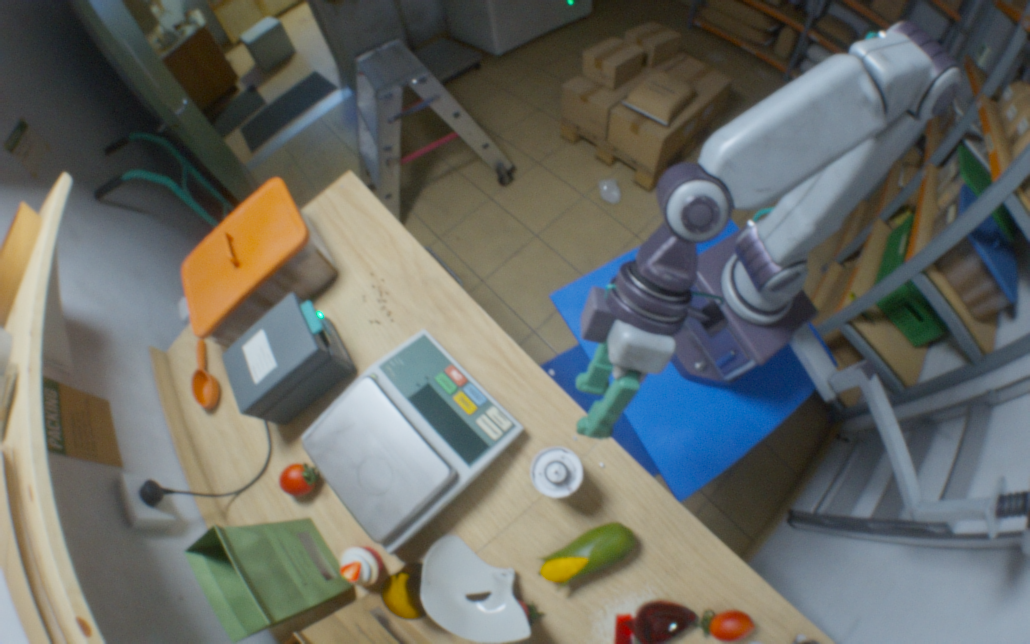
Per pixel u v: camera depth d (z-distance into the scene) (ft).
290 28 10.986
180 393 2.084
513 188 6.188
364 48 7.244
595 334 1.003
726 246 1.904
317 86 8.343
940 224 2.037
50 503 0.301
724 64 7.453
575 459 1.521
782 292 1.481
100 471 0.994
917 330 2.798
